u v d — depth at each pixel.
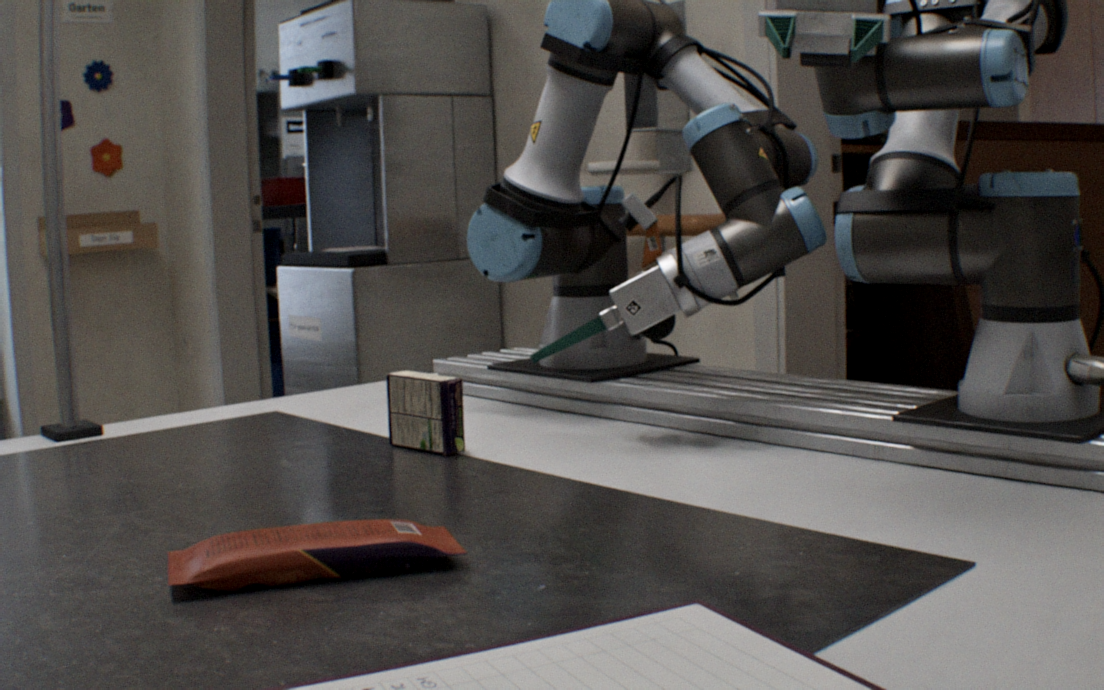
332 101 2.472
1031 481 0.902
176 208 4.143
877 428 1.012
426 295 2.496
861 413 1.027
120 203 4.116
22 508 0.935
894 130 1.051
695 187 2.159
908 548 0.759
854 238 1.020
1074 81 3.431
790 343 2.042
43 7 1.208
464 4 2.509
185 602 0.699
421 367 2.499
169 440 1.224
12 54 3.796
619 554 0.778
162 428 1.309
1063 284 0.920
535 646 0.608
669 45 1.220
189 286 4.110
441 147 2.496
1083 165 2.359
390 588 0.723
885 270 1.017
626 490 0.960
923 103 0.909
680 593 0.693
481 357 1.523
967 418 0.948
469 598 0.701
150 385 4.240
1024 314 0.927
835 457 1.038
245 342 4.011
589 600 0.689
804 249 1.074
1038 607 0.627
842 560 0.736
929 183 1.000
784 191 1.087
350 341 2.411
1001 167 2.334
